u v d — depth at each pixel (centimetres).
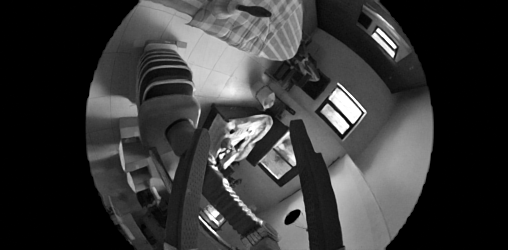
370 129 200.1
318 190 6.5
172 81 46.0
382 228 32.1
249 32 32.6
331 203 5.7
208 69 130.8
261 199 442.8
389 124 158.1
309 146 9.0
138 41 36.2
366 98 196.5
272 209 401.0
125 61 40.9
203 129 11.6
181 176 7.8
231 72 166.6
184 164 8.7
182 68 52.0
